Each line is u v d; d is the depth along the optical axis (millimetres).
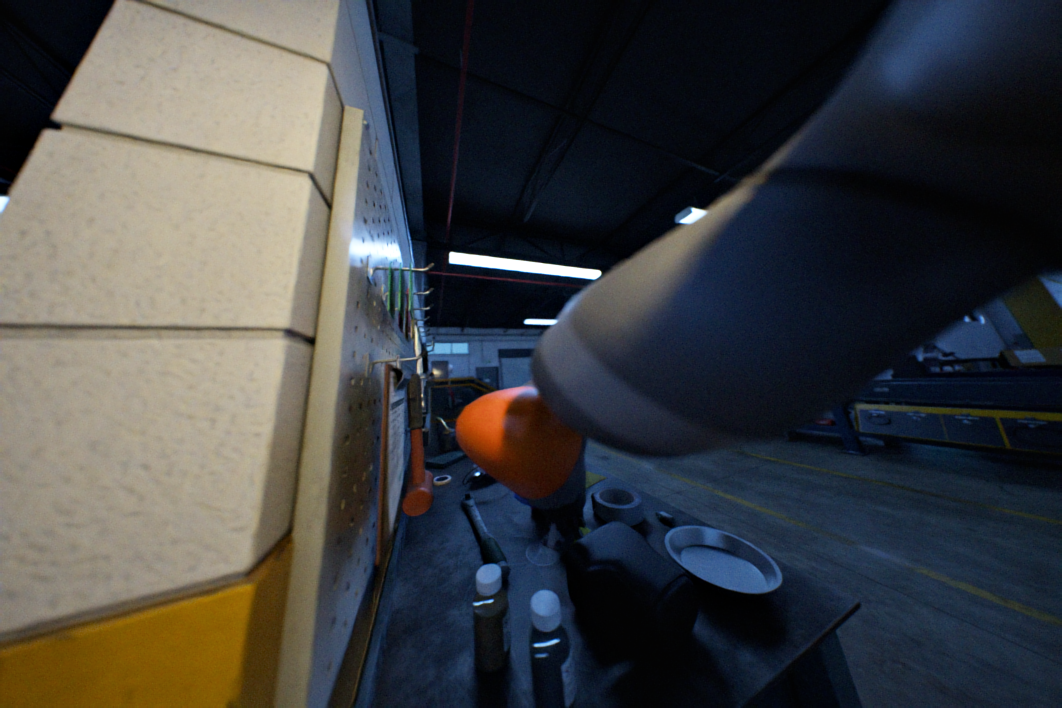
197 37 217
